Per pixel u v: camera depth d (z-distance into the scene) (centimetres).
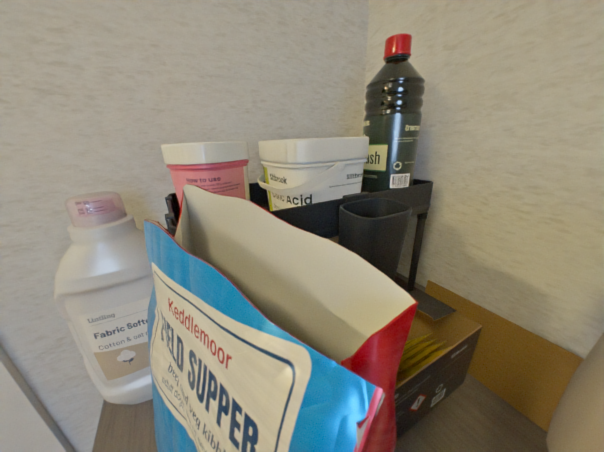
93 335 31.6
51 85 29.8
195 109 38.3
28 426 39.1
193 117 38.6
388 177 35.2
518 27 28.8
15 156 30.2
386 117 32.5
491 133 33.8
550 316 32.0
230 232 16.8
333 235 31.1
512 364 35.2
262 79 41.8
